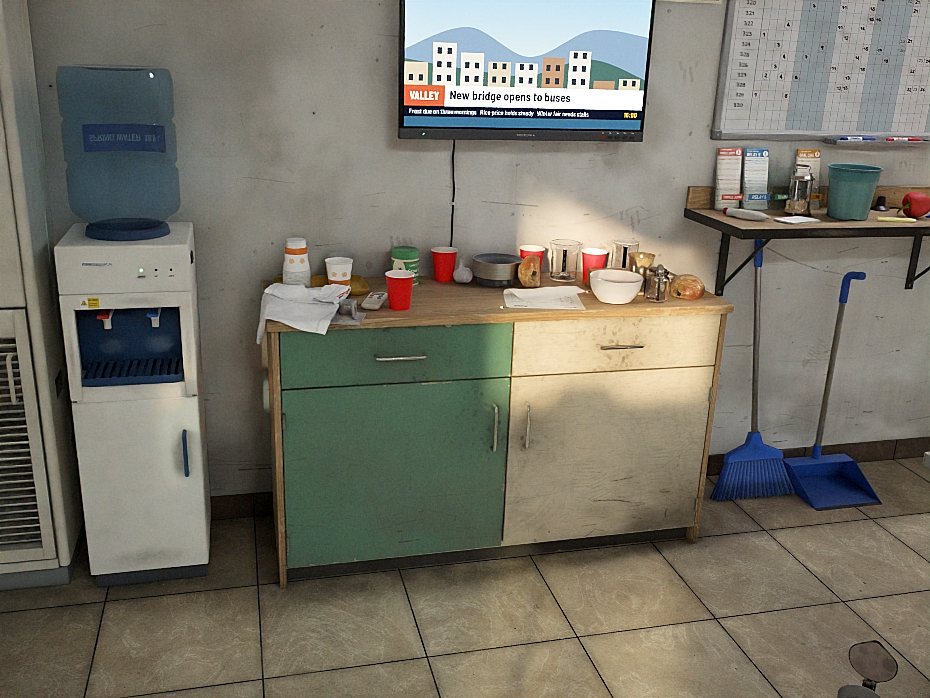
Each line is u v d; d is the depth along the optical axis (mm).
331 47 2472
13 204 2119
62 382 2447
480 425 2472
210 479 2785
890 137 2977
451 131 2492
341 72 2500
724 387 3153
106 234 2213
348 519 2463
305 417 2337
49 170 2394
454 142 2622
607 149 2766
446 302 2453
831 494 3136
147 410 2311
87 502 2348
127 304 2214
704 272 2987
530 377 2464
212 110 2448
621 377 2535
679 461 2677
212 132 2466
